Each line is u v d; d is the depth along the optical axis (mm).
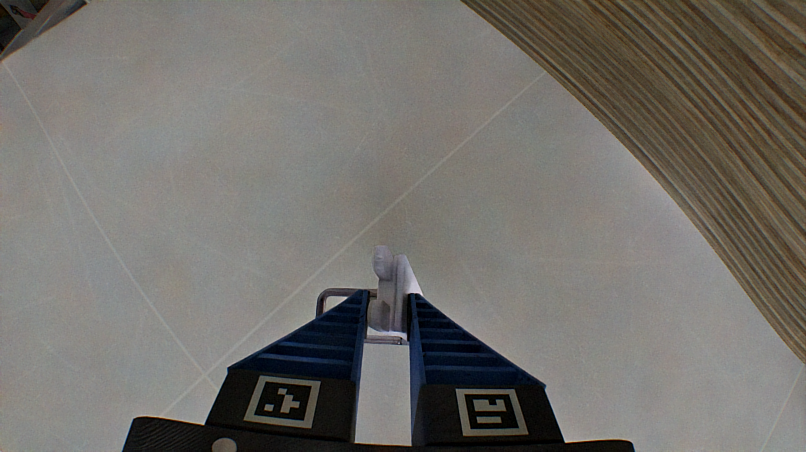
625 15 309
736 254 373
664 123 356
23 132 358
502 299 362
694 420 345
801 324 347
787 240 309
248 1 425
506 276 367
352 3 435
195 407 312
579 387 346
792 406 358
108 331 319
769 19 220
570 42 381
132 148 366
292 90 397
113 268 334
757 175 299
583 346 357
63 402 296
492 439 101
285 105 392
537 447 90
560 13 363
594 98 409
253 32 413
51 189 346
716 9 242
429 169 388
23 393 292
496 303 360
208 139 375
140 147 367
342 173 378
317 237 361
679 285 383
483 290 362
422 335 154
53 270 326
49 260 328
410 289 197
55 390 298
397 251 364
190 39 405
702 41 267
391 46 422
